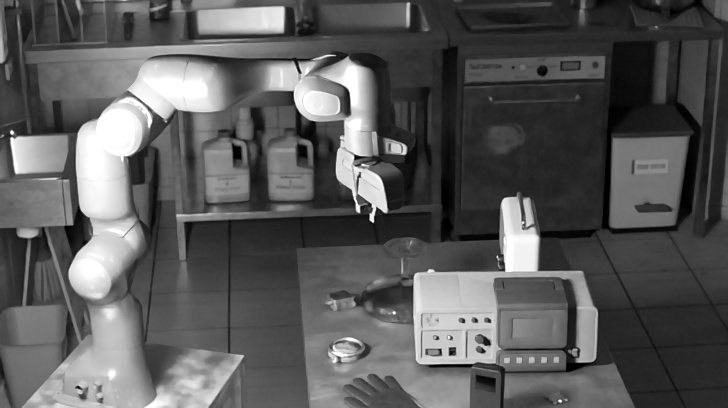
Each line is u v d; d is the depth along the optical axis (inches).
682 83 253.29
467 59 225.09
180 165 228.69
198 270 231.93
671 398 196.47
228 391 131.01
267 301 222.41
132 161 239.83
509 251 145.19
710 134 234.30
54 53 218.55
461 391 129.96
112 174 117.34
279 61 114.89
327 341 138.22
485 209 235.55
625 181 239.64
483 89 227.29
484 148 231.23
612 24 228.66
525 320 131.43
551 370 132.56
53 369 188.90
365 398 128.27
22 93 211.27
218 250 238.53
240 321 216.71
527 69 226.59
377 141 110.40
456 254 154.97
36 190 175.73
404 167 238.42
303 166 234.67
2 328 191.95
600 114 230.66
